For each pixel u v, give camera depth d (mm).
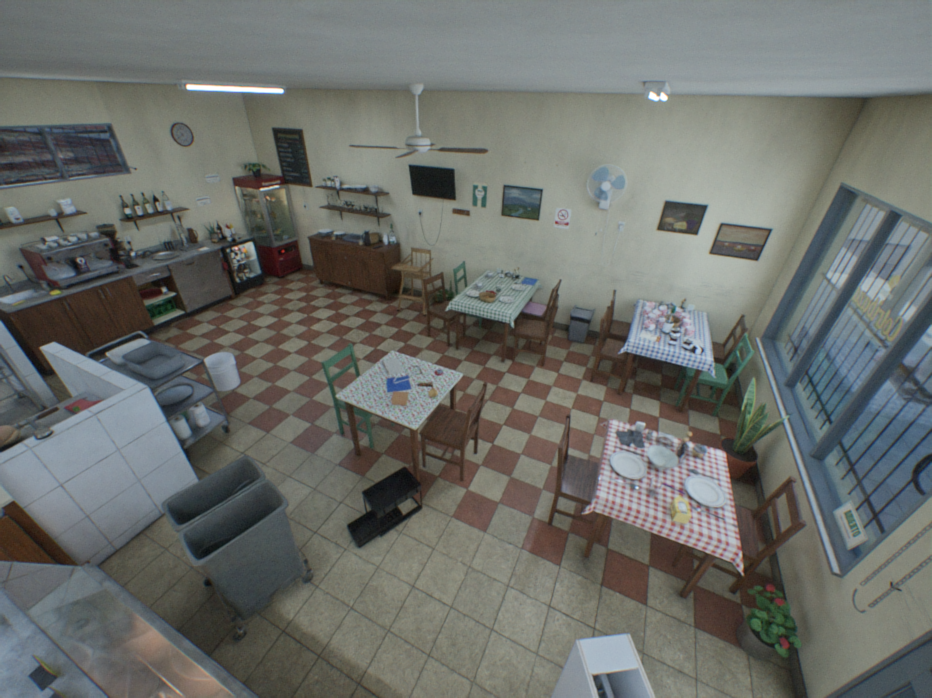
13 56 1652
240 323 5750
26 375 3878
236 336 5436
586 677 1522
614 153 4437
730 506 2431
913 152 2553
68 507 2502
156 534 2963
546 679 2270
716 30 726
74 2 637
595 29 751
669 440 2820
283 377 4665
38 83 4271
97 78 3910
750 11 579
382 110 5390
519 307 4831
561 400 4424
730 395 4572
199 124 5835
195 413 3562
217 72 2441
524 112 4635
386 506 2946
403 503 3244
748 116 3796
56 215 4590
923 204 2323
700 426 4114
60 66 2224
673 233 4568
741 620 2556
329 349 5210
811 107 3579
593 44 935
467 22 720
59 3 647
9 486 2213
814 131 3647
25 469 2258
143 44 1156
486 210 5436
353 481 3419
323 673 2270
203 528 2161
